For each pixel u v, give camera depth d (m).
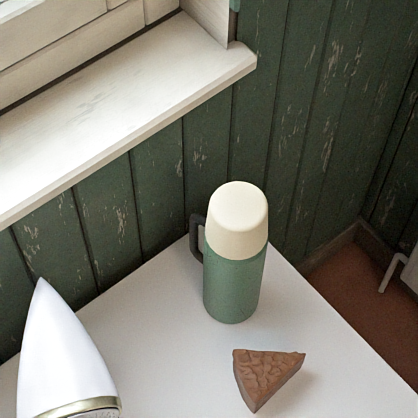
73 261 1.201
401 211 1.907
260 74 1.179
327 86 1.372
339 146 1.622
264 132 1.331
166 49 1.068
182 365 1.211
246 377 1.135
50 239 1.110
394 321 2.046
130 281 1.284
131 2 1.033
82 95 1.026
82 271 1.244
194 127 1.158
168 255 1.309
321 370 1.209
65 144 0.986
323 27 1.209
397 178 1.841
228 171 1.355
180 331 1.240
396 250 2.029
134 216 1.229
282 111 1.321
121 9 1.028
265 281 1.286
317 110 1.416
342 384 1.199
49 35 0.972
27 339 0.954
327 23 1.208
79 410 0.891
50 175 0.961
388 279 2.017
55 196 0.972
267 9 1.066
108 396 0.910
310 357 1.220
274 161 1.448
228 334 1.238
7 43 0.935
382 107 1.627
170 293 1.273
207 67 1.053
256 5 1.041
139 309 1.259
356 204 1.996
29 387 0.915
